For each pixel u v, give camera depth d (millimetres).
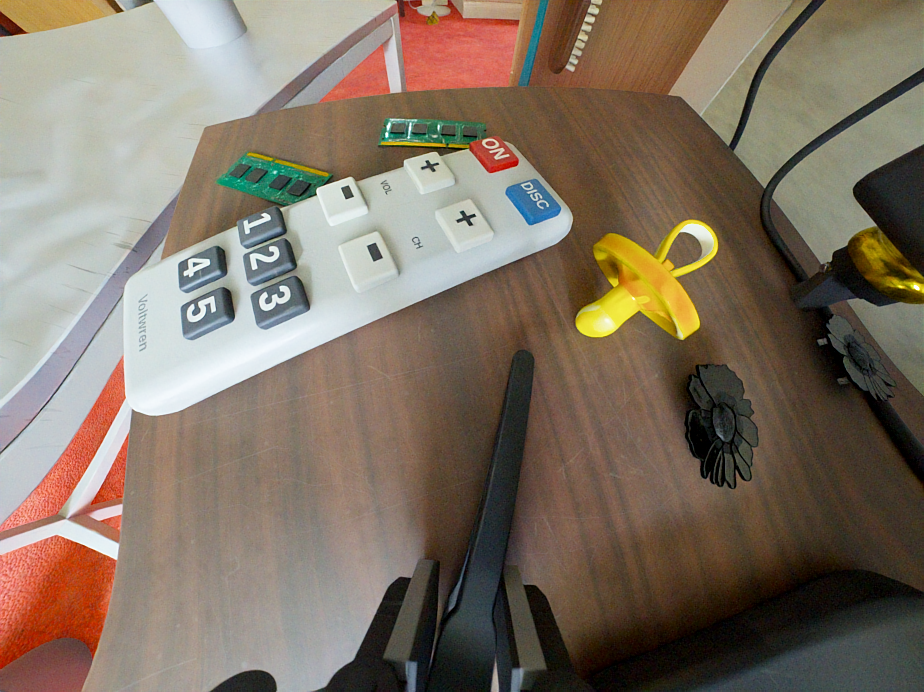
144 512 74
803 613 64
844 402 105
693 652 62
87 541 359
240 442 85
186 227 116
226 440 85
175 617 64
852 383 99
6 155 184
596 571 78
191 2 235
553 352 104
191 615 65
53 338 131
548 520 83
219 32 265
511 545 80
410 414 93
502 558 63
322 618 69
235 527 76
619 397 100
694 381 93
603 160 151
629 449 93
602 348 106
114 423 430
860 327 123
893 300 88
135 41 275
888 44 111
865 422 102
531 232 101
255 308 77
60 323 134
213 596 68
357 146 141
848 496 89
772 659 58
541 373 101
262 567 72
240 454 84
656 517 85
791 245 142
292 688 61
